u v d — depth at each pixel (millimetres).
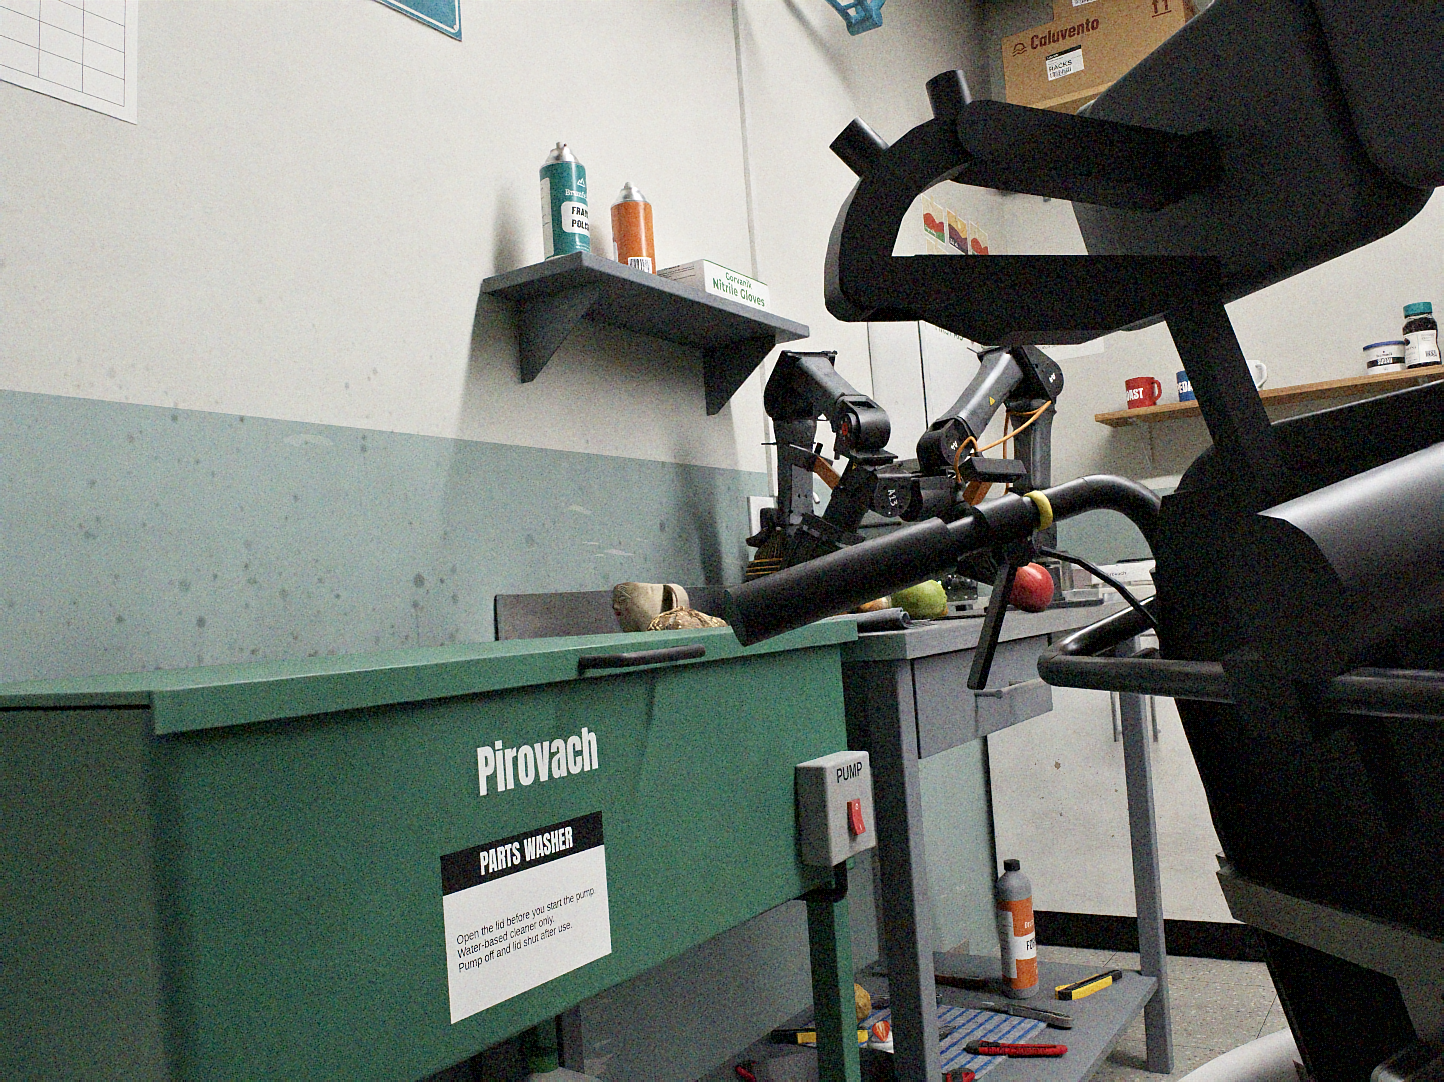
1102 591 2866
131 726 631
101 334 1173
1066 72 3195
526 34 1780
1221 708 654
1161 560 644
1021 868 2985
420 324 1545
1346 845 627
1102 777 2879
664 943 971
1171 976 2686
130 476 1186
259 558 1306
